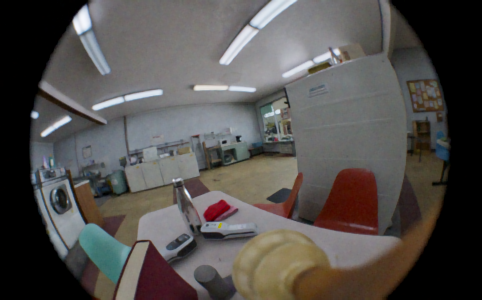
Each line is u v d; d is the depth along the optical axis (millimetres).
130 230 1092
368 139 445
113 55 807
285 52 2138
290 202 833
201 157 5033
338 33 1095
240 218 497
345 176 535
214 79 3146
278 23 1226
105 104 1779
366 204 384
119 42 668
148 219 496
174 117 4444
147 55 1319
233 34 1490
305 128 849
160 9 557
